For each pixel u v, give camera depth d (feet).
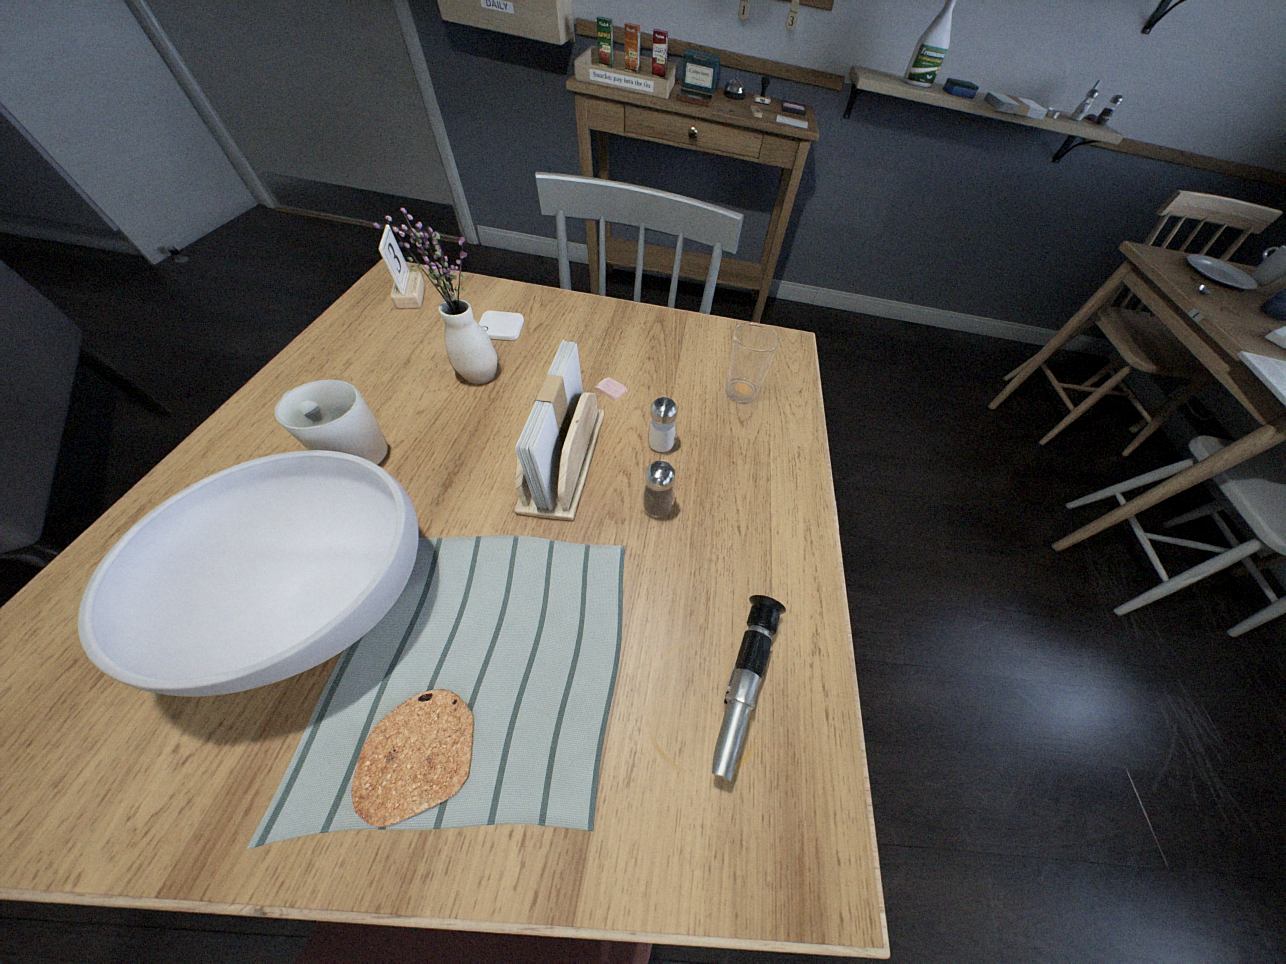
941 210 6.047
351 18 4.890
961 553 4.714
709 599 1.551
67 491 3.731
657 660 1.404
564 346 1.621
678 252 2.944
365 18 4.881
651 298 6.743
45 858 0.970
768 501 1.846
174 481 1.523
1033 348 7.531
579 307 2.463
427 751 1.163
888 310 7.314
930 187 5.830
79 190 4.820
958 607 4.317
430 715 1.214
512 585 1.477
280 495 1.339
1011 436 6.022
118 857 0.986
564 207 2.784
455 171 6.100
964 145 5.428
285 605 1.318
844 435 5.547
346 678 1.250
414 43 5.006
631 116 4.569
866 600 4.216
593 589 1.509
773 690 1.401
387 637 1.328
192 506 1.194
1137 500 4.090
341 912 0.988
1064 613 4.454
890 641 4.005
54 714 1.114
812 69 4.945
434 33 4.967
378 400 1.864
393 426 1.795
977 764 3.497
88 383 4.391
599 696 1.316
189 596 1.179
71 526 3.569
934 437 5.775
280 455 1.268
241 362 4.834
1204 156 5.305
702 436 2.013
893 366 6.604
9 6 4.177
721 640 1.471
